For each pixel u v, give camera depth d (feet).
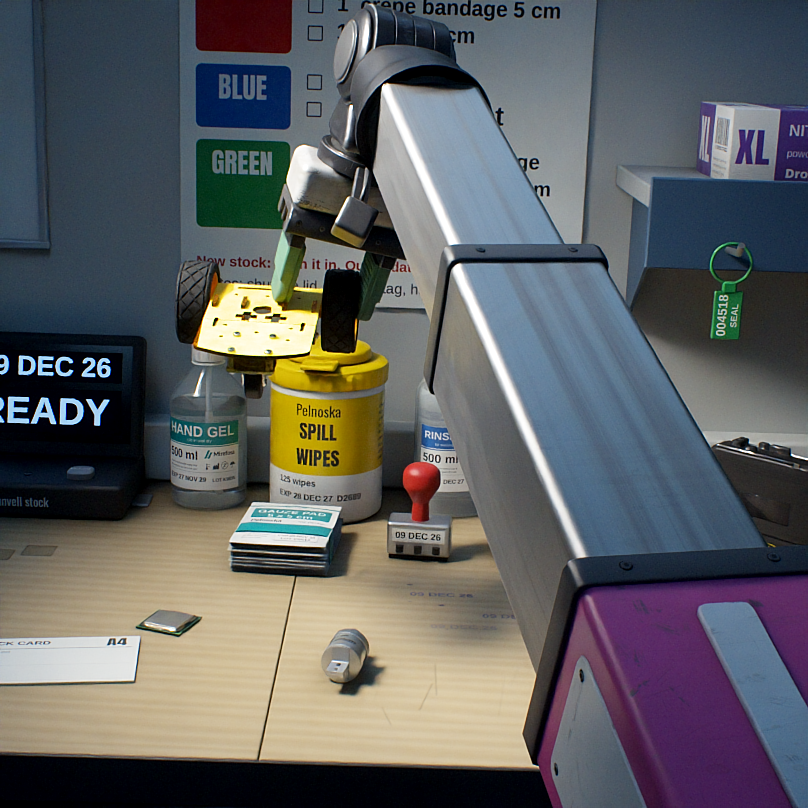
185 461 4.453
